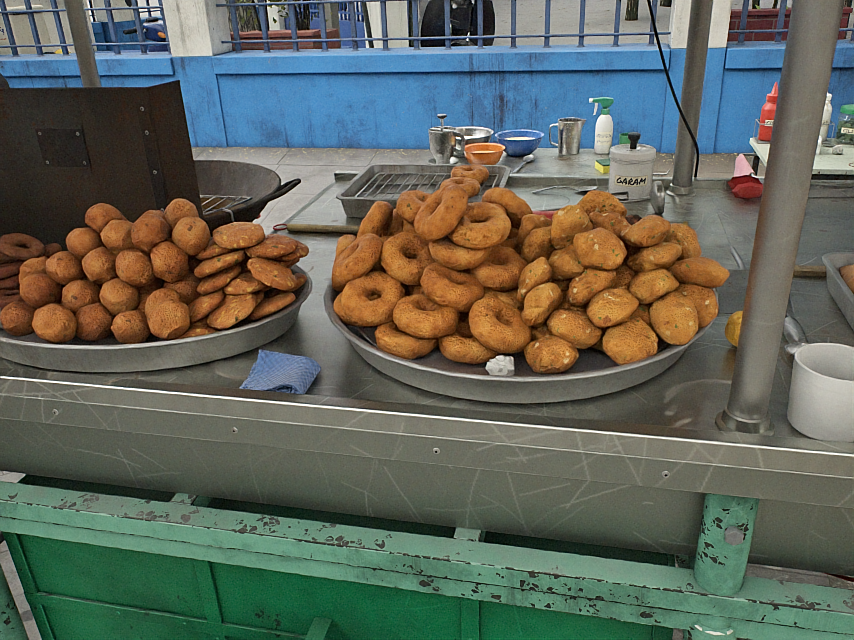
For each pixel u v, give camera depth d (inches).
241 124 200.94
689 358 31.64
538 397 28.39
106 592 41.43
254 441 29.91
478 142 112.56
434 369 28.03
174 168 41.80
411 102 188.19
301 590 37.83
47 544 40.75
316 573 34.39
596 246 29.35
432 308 30.62
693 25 47.69
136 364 31.96
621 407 28.46
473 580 31.98
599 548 35.34
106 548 39.79
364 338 34.27
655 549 31.67
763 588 29.72
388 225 35.52
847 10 180.24
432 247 31.35
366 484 33.67
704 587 29.76
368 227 33.95
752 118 172.29
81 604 42.05
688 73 48.95
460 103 185.59
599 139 112.57
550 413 28.29
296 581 37.63
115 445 36.13
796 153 22.12
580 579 30.64
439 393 29.56
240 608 39.49
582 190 53.70
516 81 180.35
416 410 27.69
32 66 205.73
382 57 183.59
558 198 52.96
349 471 33.56
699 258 29.87
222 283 32.74
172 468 35.95
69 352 31.65
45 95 40.60
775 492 25.65
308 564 34.25
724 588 29.29
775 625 29.84
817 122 21.79
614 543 32.01
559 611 32.09
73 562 40.93
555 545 35.64
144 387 30.02
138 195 42.07
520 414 27.17
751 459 25.17
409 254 32.67
